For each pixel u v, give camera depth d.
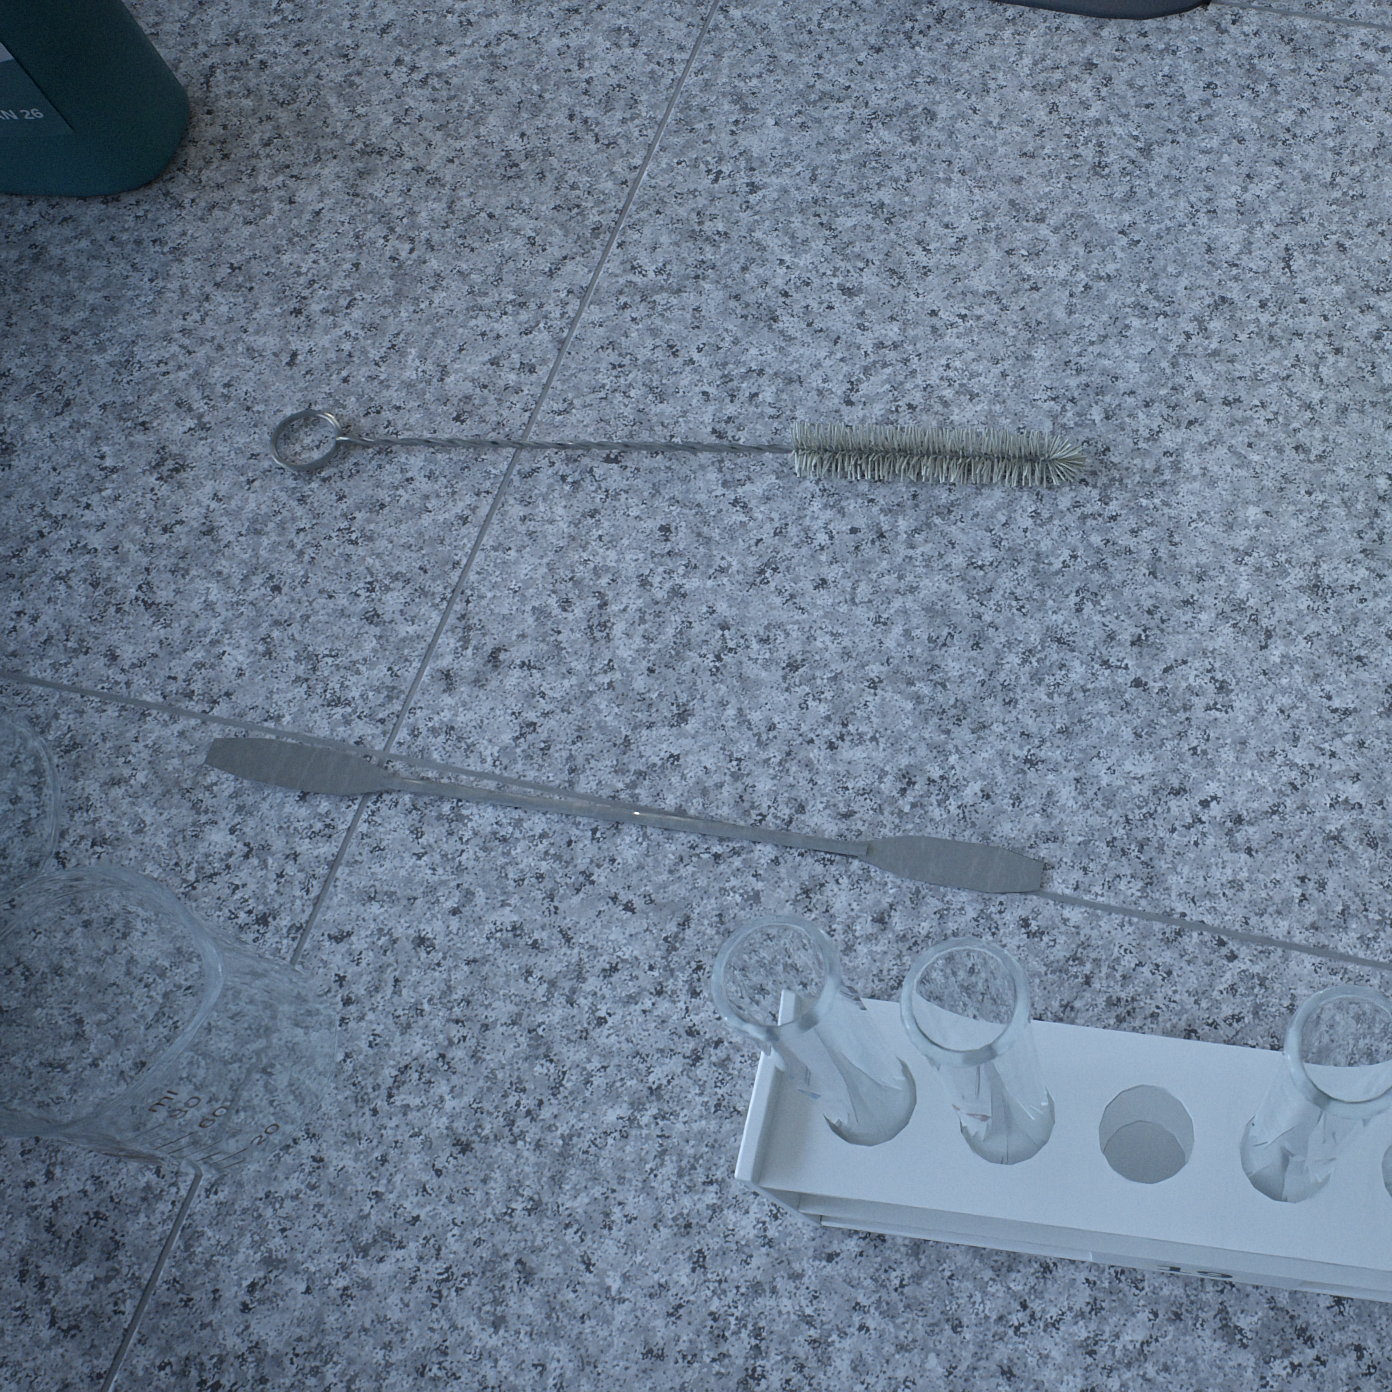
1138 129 0.505
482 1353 0.356
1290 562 0.439
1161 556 0.440
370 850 0.406
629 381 0.466
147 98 0.484
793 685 0.424
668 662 0.427
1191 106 0.509
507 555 0.442
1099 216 0.491
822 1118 0.304
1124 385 0.464
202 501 0.449
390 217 0.492
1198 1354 0.355
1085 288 0.479
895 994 0.389
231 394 0.465
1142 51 0.519
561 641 0.430
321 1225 0.367
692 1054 0.384
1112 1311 0.359
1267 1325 0.358
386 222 0.491
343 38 0.523
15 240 0.489
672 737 0.418
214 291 0.480
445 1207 0.369
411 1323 0.359
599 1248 0.365
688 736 0.418
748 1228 0.367
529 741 0.418
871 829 0.407
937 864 0.402
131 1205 0.370
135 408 0.463
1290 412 0.460
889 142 0.504
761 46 0.521
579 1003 0.389
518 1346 0.356
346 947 0.395
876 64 0.518
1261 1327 0.357
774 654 0.428
